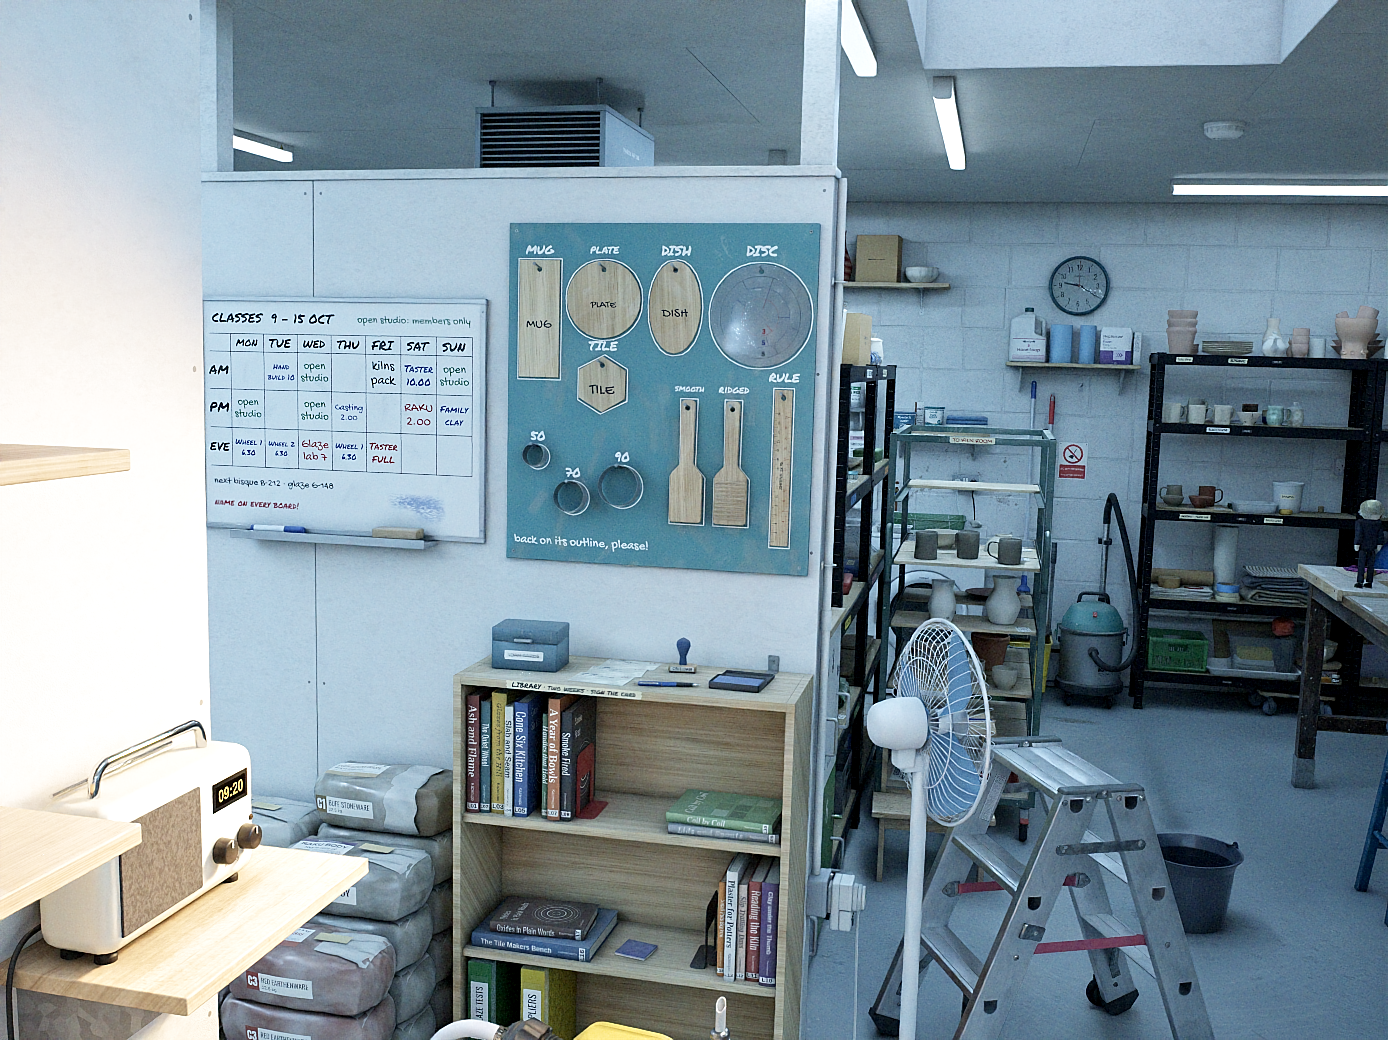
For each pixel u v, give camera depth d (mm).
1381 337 6675
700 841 2760
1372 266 6647
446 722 3151
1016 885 3012
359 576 3161
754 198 2846
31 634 1263
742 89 4296
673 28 3523
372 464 3107
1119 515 6771
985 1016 2966
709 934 3020
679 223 2874
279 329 3124
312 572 3188
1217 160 5424
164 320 1442
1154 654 6693
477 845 2974
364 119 5014
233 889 1430
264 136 5453
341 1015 2653
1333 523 6401
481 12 3402
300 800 3267
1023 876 2965
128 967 1240
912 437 4722
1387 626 4258
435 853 2990
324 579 3183
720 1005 1837
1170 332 6515
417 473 3084
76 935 1227
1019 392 7113
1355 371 6573
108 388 1356
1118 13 3790
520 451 3016
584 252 2930
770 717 2947
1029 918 2958
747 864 2875
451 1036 1983
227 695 3281
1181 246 6846
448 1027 1989
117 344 1366
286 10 3417
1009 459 7165
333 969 2634
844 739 4280
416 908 2860
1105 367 6786
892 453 4745
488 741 2864
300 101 4674
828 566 2930
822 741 2978
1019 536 7199
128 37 1354
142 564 1427
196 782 1349
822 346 2848
